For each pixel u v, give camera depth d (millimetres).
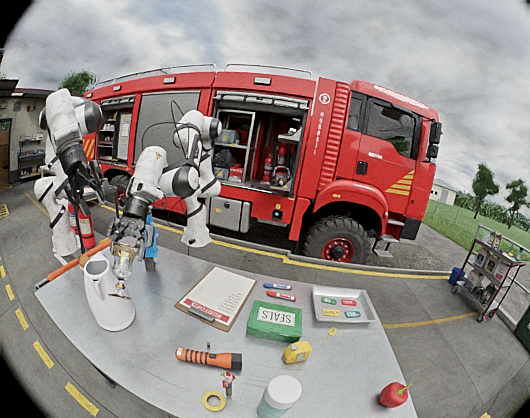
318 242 2765
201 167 890
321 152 2447
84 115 296
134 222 409
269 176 3192
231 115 3004
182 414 205
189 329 476
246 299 679
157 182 486
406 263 3831
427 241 5771
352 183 2470
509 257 1120
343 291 784
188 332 464
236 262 2231
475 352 783
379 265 3665
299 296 755
